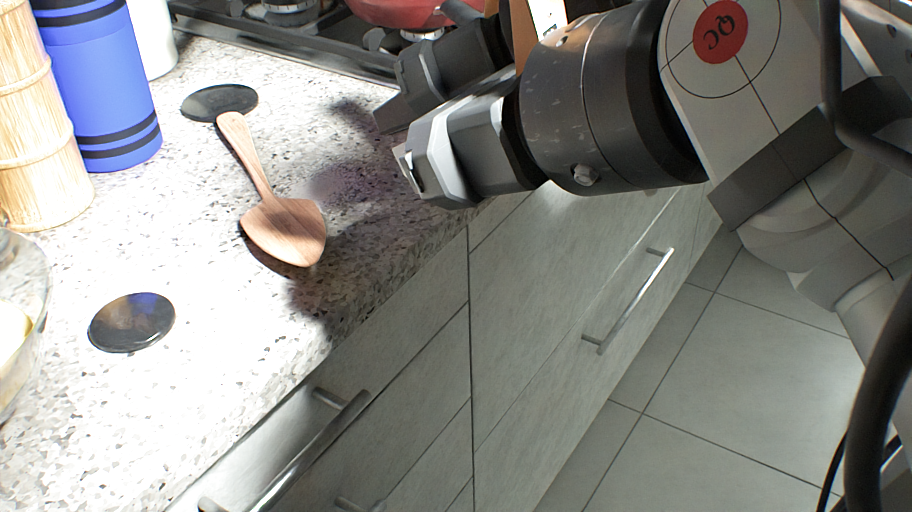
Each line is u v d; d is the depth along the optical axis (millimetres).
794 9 269
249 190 724
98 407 522
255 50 965
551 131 381
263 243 634
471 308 884
